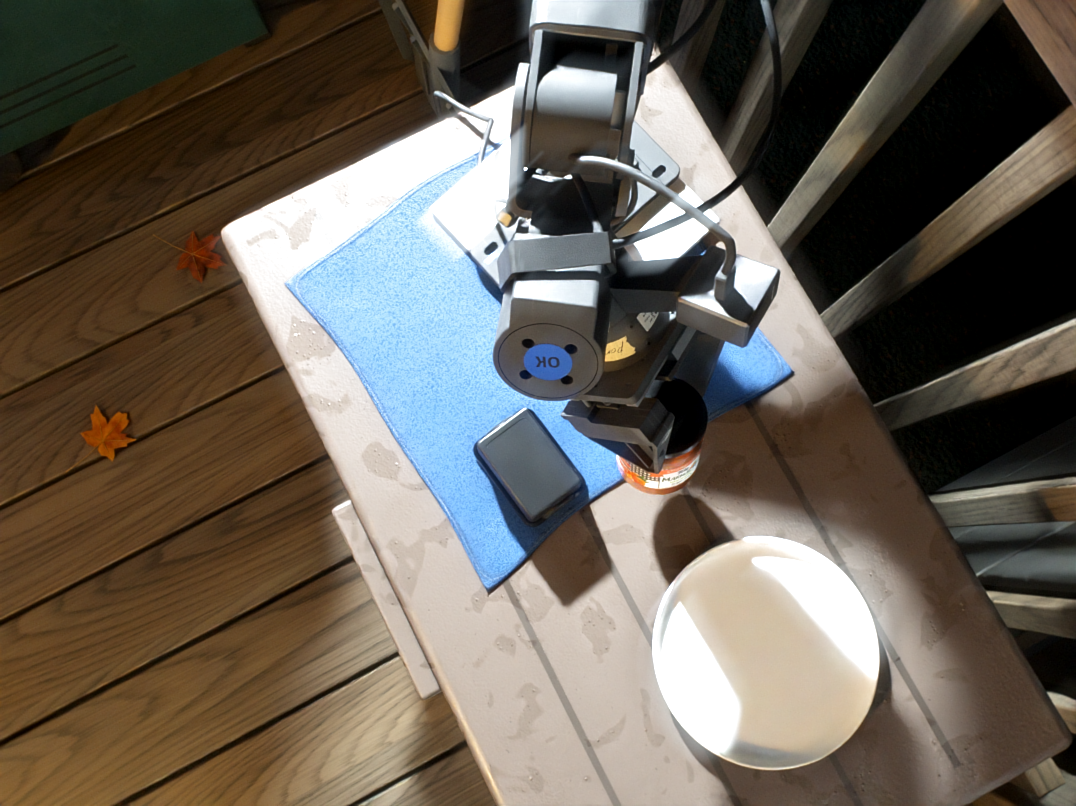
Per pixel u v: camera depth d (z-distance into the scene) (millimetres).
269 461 1302
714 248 490
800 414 766
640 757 720
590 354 463
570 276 456
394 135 1386
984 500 912
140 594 1271
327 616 1265
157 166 1378
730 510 752
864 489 755
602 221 492
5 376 1324
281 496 1293
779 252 793
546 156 467
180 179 1375
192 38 1235
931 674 730
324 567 1276
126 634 1262
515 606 739
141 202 1369
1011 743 721
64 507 1292
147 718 1243
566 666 732
